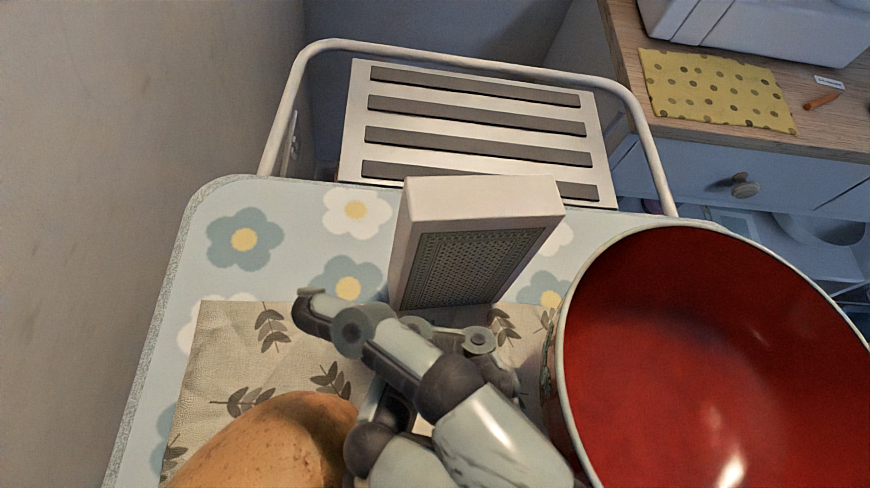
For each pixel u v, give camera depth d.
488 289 0.226
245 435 0.144
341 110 1.022
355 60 0.346
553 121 0.350
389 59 0.898
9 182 0.179
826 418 0.200
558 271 0.266
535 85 0.369
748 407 0.223
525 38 0.855
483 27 0.834
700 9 0.565
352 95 0.330
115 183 0.254
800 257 0.981
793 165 0.622
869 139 0.593
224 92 0.423
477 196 0.167
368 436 0.115
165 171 0.315
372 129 0.315
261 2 0.525
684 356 0.236
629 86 0.560
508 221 0.167
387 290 0.242
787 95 0.606
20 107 0.182
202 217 0.243
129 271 0.277
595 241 0.281
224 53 0.414
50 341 0.211
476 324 0.240
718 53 0.623
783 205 0.713
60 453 0.225
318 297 0.131
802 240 0.947
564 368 0.217
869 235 0.984
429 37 0.853
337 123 1.059
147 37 0.276
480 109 0.342
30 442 0.203
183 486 0.136
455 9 0.802
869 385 0.189
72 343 0.227
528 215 0.167
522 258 0.199
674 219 0.304
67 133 0.211
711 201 0.706
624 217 0.294
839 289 1.036
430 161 0.315
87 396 0.244
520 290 0.256
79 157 0.221
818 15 0.573
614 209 0.326
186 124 0.343
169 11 0.301
